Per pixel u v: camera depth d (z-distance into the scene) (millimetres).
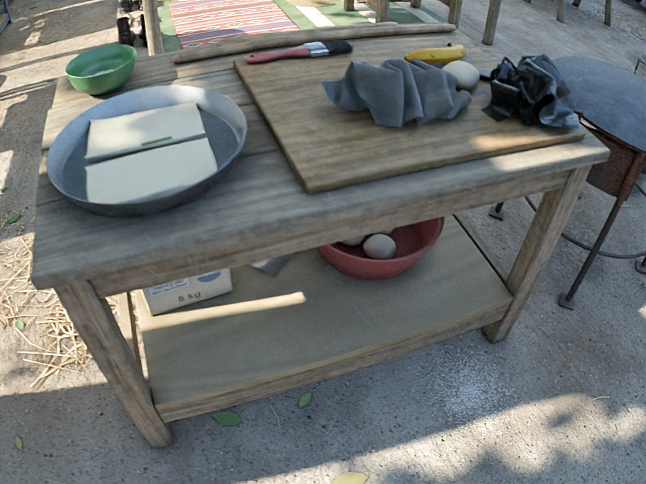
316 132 763
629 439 1042
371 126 781
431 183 713
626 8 4088
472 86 874
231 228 636
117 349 747
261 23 2769
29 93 2227
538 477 996
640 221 1644
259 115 830
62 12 3161
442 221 1147
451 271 1182
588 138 838
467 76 862
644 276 1453
